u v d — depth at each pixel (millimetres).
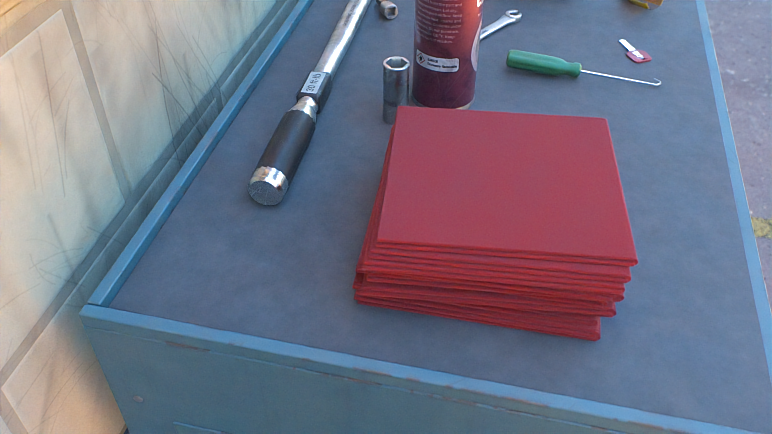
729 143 701
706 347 514
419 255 496
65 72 534
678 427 455
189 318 534
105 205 616
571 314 513
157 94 675
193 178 654
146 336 522
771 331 530
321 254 583
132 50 621
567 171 554
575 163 561
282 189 610
